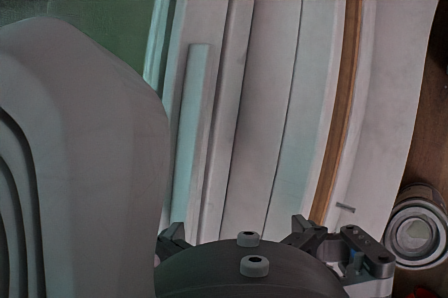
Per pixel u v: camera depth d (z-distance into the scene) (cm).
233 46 21.9
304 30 19.9
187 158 19.9
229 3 20.9
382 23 24.6
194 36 19.1
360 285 9.7
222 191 25.9
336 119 24.4
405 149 24.8
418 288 32.0
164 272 6.7
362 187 28.4
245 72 23.9
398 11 23.2
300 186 21.6
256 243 7.3
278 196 23.0
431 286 32.7
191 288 5.2
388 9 23.8
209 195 24.6
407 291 34.9
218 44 21.1
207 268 6.1
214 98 22.8
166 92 19.5
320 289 5.3
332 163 25.0
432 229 25.3
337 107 24.2
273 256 6.7
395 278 36.1
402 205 27.4
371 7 23.1
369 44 24.4
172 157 20.7
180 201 20.9
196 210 24.4
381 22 24.6
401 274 35.5
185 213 20.7
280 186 22.8
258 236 7.4
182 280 5.7
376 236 27.4
